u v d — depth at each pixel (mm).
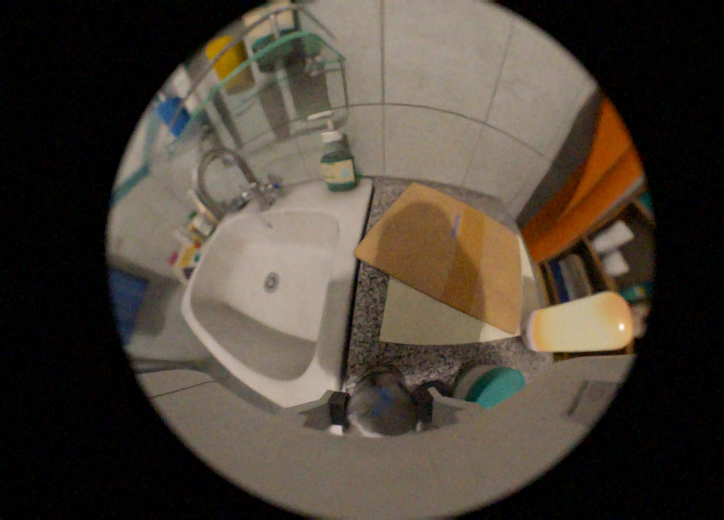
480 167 222
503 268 164
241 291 277
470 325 132
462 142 186
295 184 305
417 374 108
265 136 168
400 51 59
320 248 336
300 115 149
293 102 121
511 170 195
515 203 271
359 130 195
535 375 69
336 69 83
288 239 332
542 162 137
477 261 173
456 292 152
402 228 203
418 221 210
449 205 234
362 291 162
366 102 143
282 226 292
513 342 108
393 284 164
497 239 194
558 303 336
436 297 150
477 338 121
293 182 303
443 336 129
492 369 74
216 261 236
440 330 133
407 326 138
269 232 314
